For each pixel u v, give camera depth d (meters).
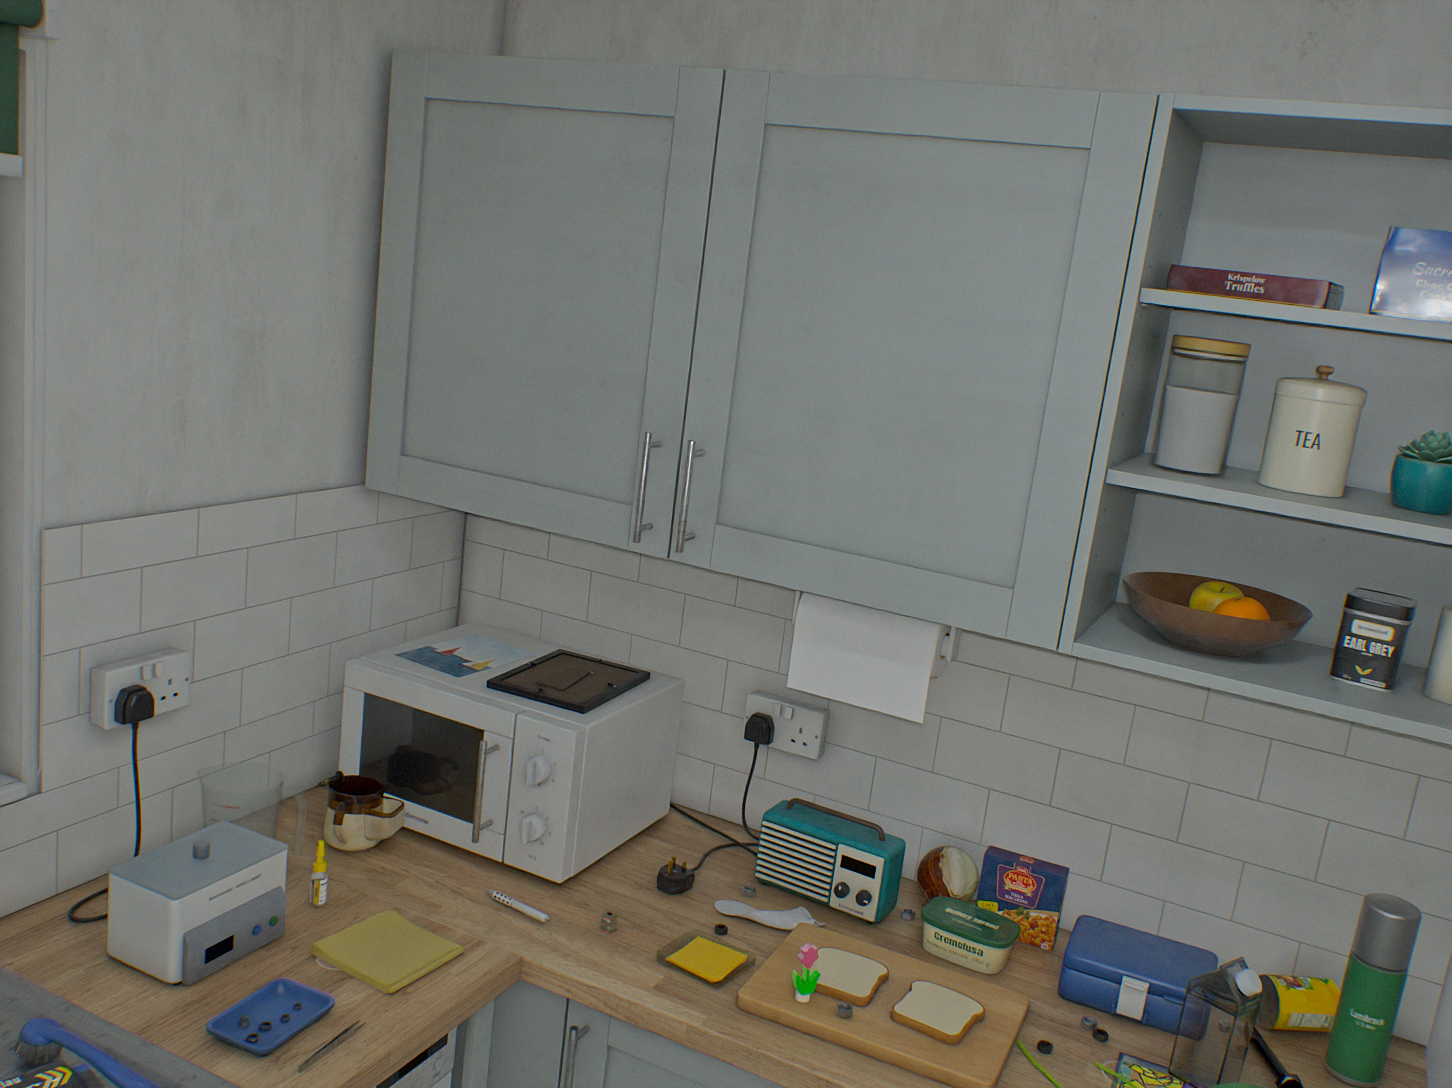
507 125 2.041
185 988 1.700
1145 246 1.644
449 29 2.262
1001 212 1.725
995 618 1.797
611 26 2.296
